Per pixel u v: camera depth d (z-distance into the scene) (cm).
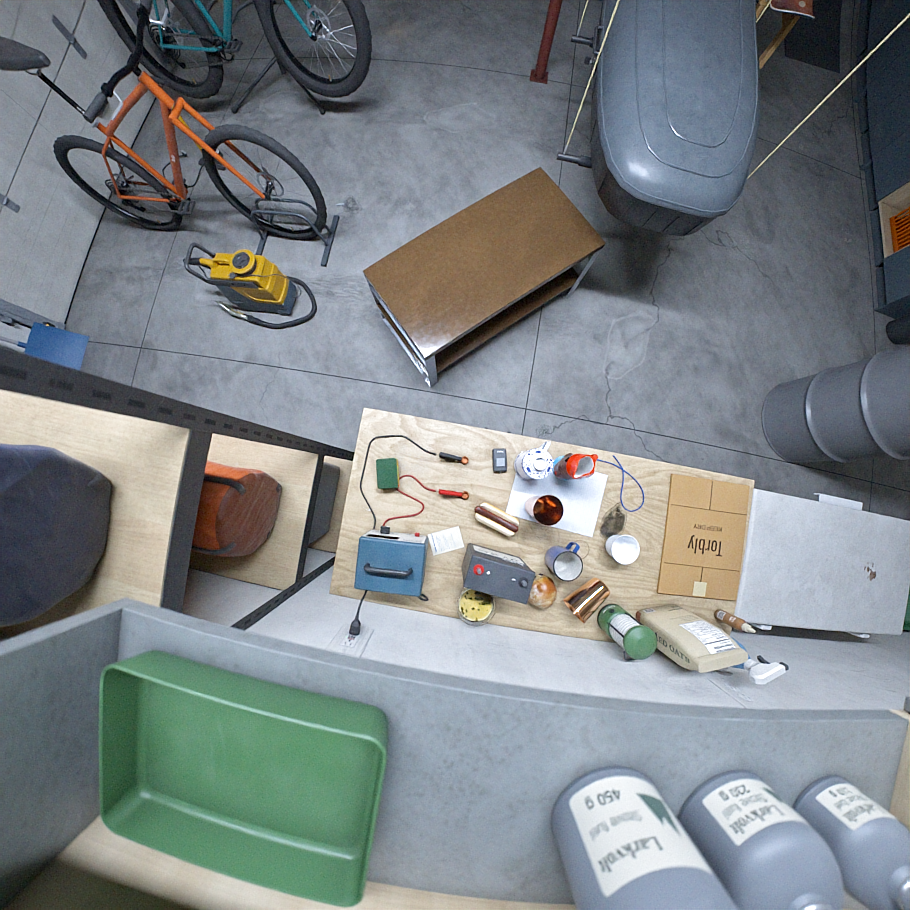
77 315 181.8
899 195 165.9
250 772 22.4
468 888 22.2
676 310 180.3
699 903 12.8
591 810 19.9
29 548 27.8
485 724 23.0
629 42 91.4
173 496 38.5
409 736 22.9
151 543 38.2
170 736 22.5
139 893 17.1
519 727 22.9
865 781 22.3
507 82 189.3
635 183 100.2
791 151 187.2
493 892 22.1
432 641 69.8
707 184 95.8
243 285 151.9
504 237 136.8
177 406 36.0
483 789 22.7
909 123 158.0
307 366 179.1
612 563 84.4
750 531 89.9
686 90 87.7
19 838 15.4
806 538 89.4
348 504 85.4
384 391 178.2
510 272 135.9
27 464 27.7
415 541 74.7
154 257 183.4
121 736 20.7
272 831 22.0
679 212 104.1
